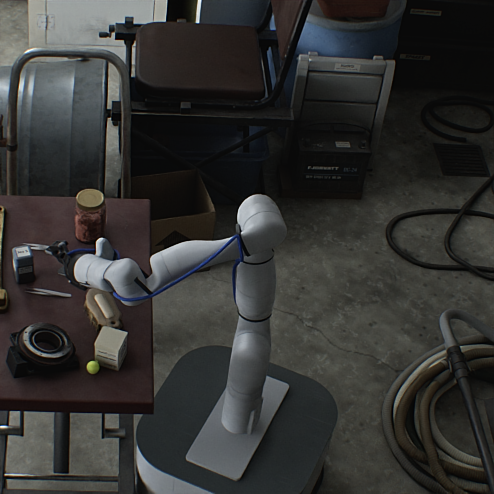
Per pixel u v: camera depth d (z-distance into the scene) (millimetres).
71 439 3096
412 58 4449
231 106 3549
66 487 2974
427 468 3098
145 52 3644
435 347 3508
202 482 2689
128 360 2529
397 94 4527
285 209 3922
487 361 3365
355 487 3078
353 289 3663
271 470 2738
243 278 2446
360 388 3351
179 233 3485
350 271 3725
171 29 3762
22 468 3002
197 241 2337
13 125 2790
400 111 4440
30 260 2624
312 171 3868
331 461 3137
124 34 3835
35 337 2490
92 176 3248
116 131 4148
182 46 3690
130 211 2901
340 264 3745
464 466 3114
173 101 3523
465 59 4468
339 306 3599
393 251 3820
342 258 3767
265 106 3560
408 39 4381
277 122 3558
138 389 2469
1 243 2742
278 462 2759
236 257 2338
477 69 4508
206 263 2316
